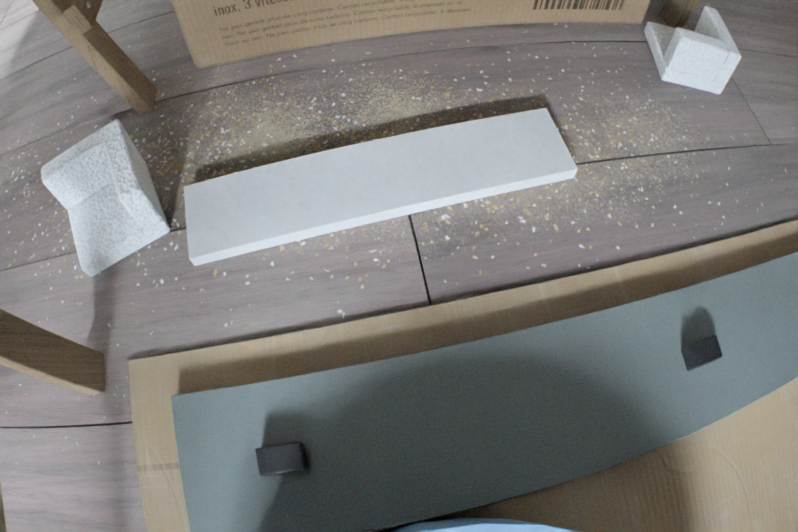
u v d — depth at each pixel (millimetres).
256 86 630
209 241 518
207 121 608
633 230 540
